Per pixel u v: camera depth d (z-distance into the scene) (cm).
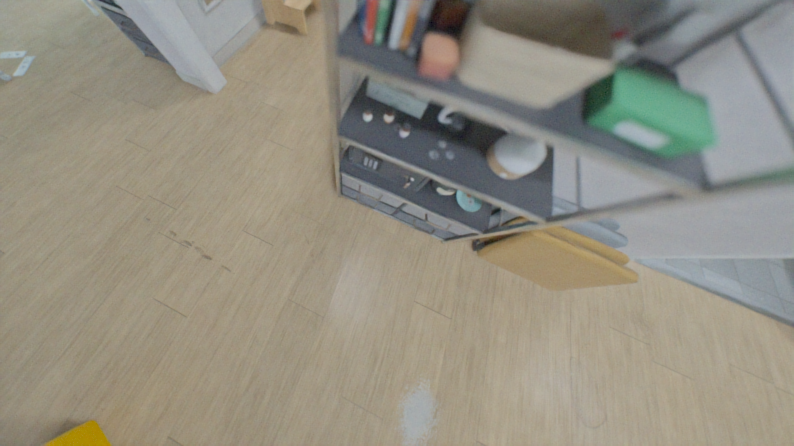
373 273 117.6
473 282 119.1
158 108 151.0
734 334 117.3
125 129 142.7
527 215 61.5
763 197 64.1
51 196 122.6
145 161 134.7
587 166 80.4
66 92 151.3
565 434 96.3
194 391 93.9
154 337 100.4
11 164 128.4
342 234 124.8
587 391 103.0
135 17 119.1
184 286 109.3
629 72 37.0
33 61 160.3
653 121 32.9
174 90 158.2
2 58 159.5
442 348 106.0
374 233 126.2
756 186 30.0
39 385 91.4
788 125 29.8
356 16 46.6
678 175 35.3
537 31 43.1
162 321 103.0
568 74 32.2
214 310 106.1
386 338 106.2
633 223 96.4
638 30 45.7
